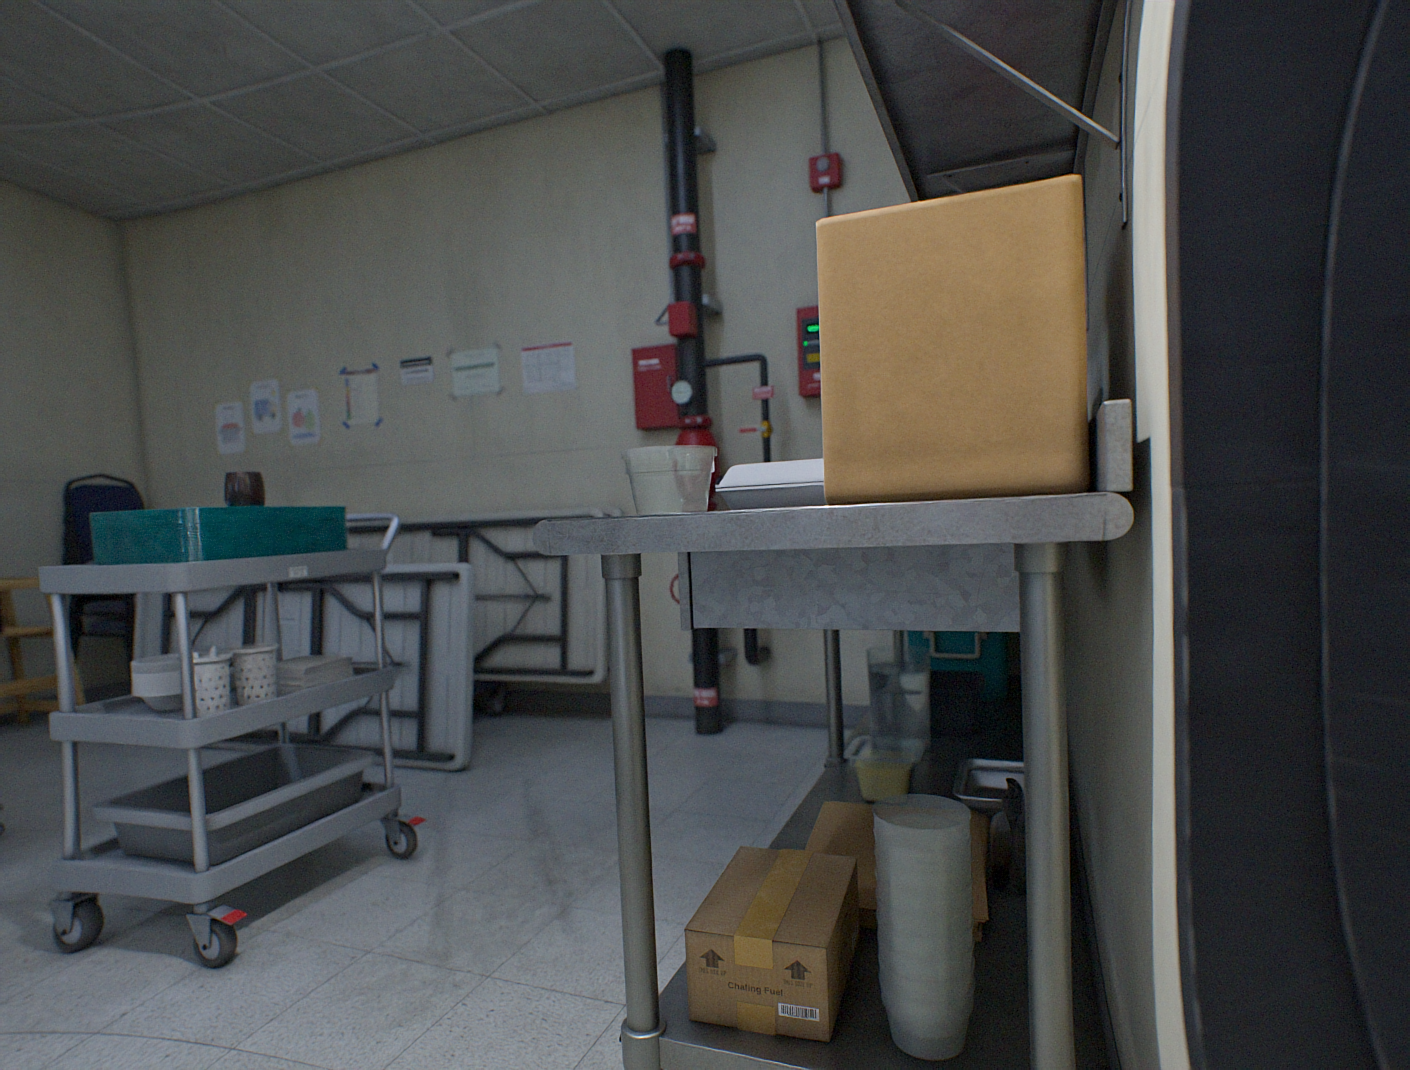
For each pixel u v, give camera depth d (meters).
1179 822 0.533
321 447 4.205
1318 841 0.485
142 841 1.835
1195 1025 0.520
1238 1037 0.508
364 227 4.015
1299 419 0.475
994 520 0.747
